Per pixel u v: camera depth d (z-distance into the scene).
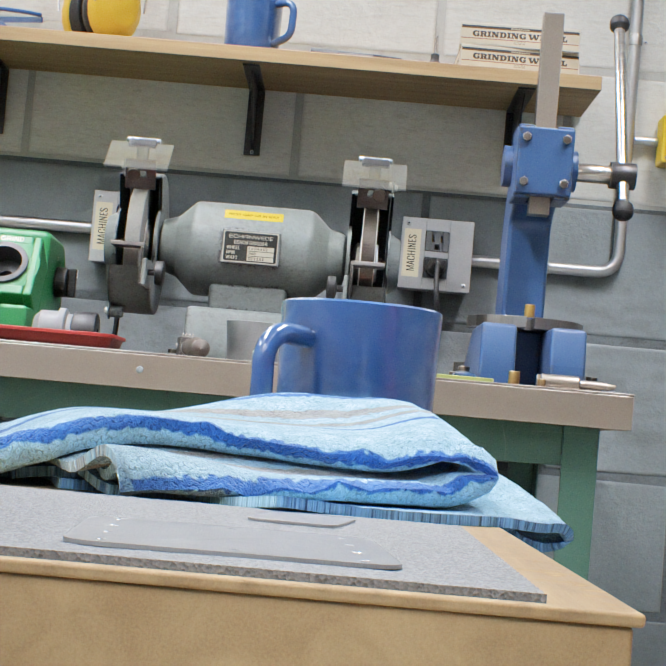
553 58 2.088
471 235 2.491
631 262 2.542
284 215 2.208
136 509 0.539
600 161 2.552
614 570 2.517
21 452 0.659
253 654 0.353
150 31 2.570
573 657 0.352
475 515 0.658
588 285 2.541
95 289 2.545
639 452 2.526
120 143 2.558
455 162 2.553
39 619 0.354
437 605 0.351
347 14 2.568
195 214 2.201
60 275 2.231
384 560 0.397
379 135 2.556
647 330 2.536
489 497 0.708
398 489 0.656
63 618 0.353
